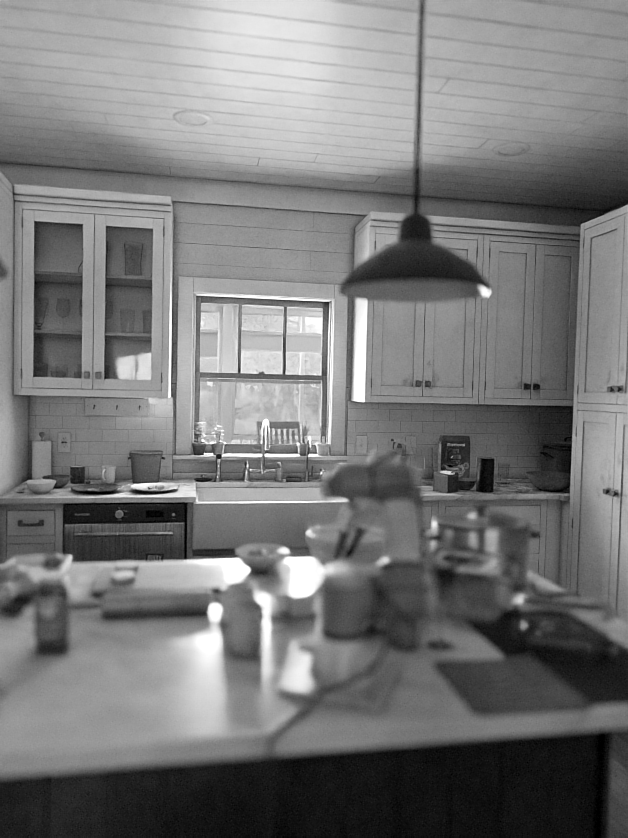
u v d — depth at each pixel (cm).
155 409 393.3
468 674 130.9
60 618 136.8
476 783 160.1
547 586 193.4
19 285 344.6
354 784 154.4
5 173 371.5
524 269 396.2
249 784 149.9
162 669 130.7
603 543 339.3
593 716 117.8
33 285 345.9
